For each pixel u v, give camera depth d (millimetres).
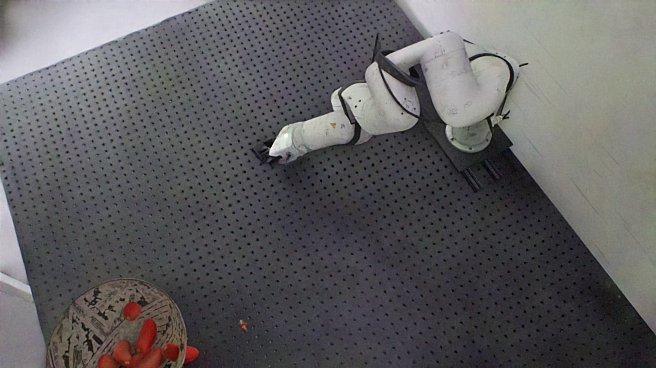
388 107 978
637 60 967
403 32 1636
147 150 1475
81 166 1458
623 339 1218
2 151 1486
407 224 1357
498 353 1212
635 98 1011
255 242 1347
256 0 1711
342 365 1221
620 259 1273
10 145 1494
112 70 1602
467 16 1416
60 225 1382
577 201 1329
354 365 1209
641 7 910
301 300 1278
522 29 1229
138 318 1239
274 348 1231
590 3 1010
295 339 1238
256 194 1406
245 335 1245
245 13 1688
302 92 1547
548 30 1150
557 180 1369
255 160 1451
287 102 1533
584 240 1376
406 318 1253
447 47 904
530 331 1232
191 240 1354
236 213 1383
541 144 1363
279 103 1532
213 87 1564
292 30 1652
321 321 1255
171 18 1687
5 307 2183
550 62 1190
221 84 1568
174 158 1461
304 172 1431
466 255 1317
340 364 1221
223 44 1640
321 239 1358
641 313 1291
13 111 1545
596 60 1060
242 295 1288
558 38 1132
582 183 1278
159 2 2907
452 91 916
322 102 1530
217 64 1601
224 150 1468
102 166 1456
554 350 1212
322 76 1570
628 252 1234
